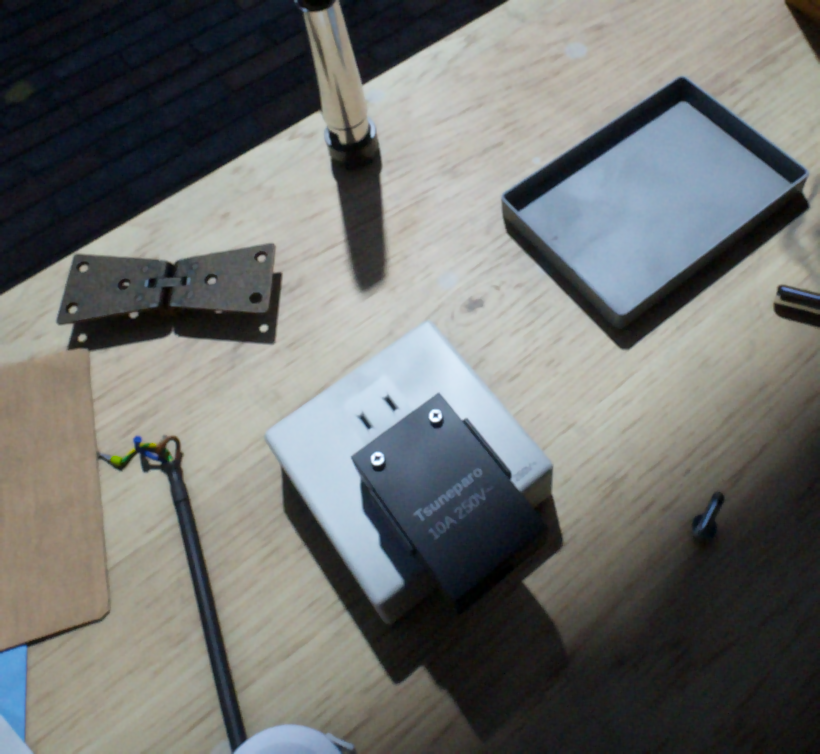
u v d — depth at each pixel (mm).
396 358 394
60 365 437
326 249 470
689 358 422
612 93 521
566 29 554
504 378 422
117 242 481
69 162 1571
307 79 1657
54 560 384
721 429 401
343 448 372
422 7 1746
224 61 1692
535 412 411
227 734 339
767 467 390
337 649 359
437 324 441
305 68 1670
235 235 479
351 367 430
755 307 436
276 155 510
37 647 366
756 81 520
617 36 548
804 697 339
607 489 389
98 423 421
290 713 347
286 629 364
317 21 416
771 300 437
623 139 496
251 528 389
